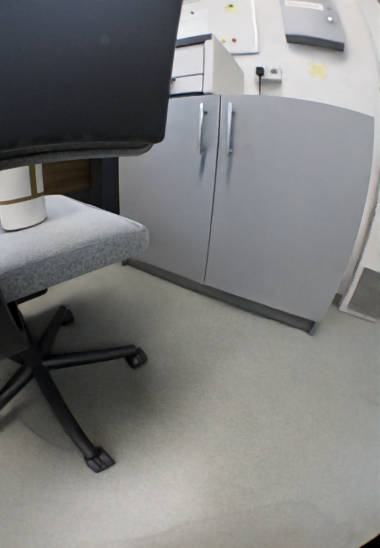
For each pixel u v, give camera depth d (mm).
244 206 638
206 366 576
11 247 186
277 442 337
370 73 399
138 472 284
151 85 140
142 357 554
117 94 126
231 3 530
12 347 122
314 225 535
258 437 360
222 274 773
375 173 621
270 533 107
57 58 80
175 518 180
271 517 150
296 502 169
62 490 199
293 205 552
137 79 129
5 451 230
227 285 778
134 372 544
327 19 310
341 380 465
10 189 197
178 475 283
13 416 331
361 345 579
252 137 539
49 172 1164
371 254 626
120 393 476
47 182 1177
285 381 506
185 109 607
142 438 366
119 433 371
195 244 791
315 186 494
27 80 77
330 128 403
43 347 453
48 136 110
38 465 237
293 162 505
